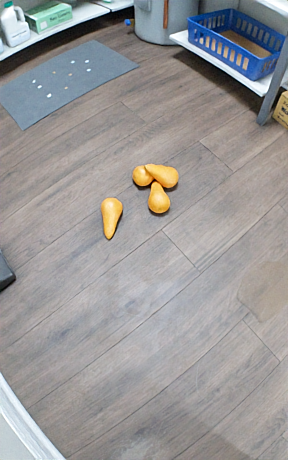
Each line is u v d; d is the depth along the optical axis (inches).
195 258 35.64
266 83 41.49
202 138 43.13
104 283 34.39
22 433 24.42
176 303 33.50
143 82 48.46
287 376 29.70
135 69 50.15
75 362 30.69
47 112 45.36
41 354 30.90
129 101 46.32
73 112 45.42
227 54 43.56
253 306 33.25
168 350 31.37
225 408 28.55
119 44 54.19
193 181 39.96
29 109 45.87
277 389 29.14
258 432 27.11
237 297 33.71
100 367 30.54
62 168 40.83
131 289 34.13
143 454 26.45
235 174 40.54
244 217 37.86
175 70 50.12
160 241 36.49
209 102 46.49
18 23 43.03
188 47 45.58
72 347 31.36
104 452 26.47
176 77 49.19
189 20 40.98
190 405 28.82
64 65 51.00
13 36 44.53
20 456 20.88
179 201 38.70
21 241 36.40
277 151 42.53
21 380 29.53
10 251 35.84
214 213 38.05
